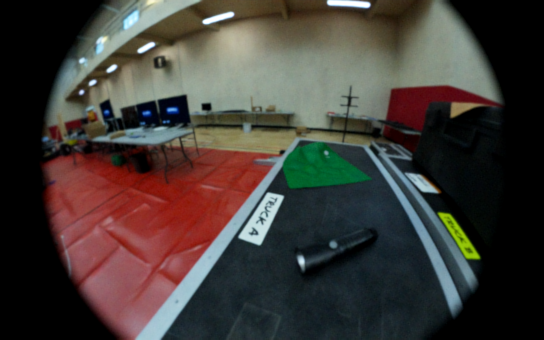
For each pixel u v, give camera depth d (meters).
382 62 4.133
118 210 1.438
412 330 0.098
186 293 0.161
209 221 1.463
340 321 0.134
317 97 5.285
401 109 3.845
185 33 5.050
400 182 0.478
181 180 2.219
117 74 7.066
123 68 6.744
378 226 0.279
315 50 4.575
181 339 0.105
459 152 0.292
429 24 2.043
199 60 5.654
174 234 1.260
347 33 4.036
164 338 0.101
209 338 0.114
